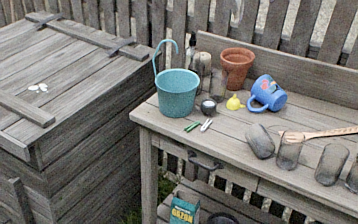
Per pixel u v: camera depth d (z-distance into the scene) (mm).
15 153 1329
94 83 1555
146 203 1705
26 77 1598
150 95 1831
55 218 1586
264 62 1492
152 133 1439
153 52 1734
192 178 2006
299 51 1502
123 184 1967
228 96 1480
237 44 1522
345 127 1314
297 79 1449
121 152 1814
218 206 1891
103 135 1642
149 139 1460
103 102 1555
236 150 1249
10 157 1504
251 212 1857
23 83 1564
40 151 1368
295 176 1154
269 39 1548
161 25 1830
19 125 1359
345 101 1388
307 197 1161
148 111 1425
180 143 1368
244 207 1882
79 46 1793
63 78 1588
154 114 1410
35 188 1515
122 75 1595
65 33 1880
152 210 1730
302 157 1213
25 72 1628
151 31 1959
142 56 1663
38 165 1387
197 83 1354
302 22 1443
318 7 1387
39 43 1820
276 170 1175
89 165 1655
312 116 1367
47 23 1932
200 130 1332
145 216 1768
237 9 1193
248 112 1400
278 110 1401
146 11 1844
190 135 1314
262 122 1353
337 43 1410
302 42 1478
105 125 1626
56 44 1810
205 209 1883
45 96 1492
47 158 1410
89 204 1761
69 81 1569
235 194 2113
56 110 1422
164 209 1887
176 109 1356
